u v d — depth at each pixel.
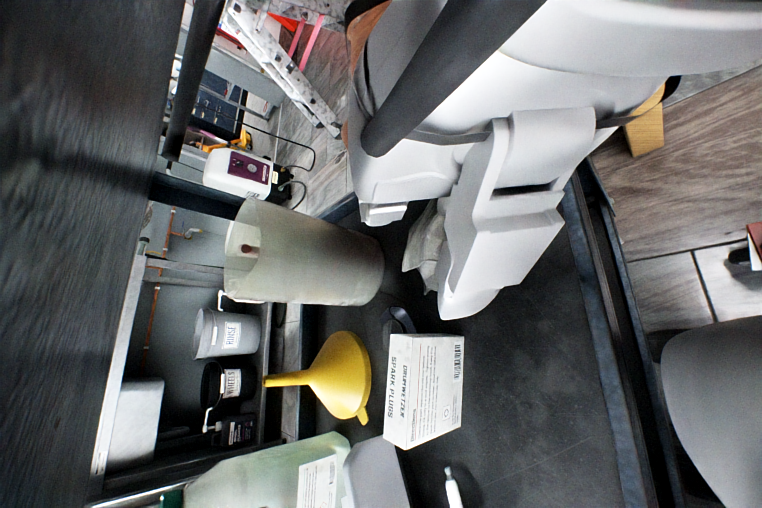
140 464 1.191
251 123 4.067
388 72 0.059
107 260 0.142
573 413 0.221
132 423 1.201
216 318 1.613
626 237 0.617
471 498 0.269
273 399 1.848
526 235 0.075
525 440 0.244
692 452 0.124
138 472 1.163
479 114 0.053
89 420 0.203
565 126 0.055
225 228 2.143
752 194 0.480
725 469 0.093
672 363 0.141
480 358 0.291
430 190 0.097
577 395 0.222
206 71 4.344
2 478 0.053
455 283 0.094
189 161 2.065
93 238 0.097
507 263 0.086
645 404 0.429
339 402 0.407
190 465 1.286
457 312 0.126
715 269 0.502
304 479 0.355
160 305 1.744
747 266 0.471
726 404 0.090
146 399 1.258
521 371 0.258
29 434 0.066
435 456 0.308
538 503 0.226
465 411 0.292
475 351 0.297
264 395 1.601
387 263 0.429
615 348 0.186
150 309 1.703
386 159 0.074
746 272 0.471
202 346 1.521
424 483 0.312
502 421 0.262
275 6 1.491
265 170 2.080
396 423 0.246
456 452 0.291
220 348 1.594
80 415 0.151
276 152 2.793
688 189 0.549
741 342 0.088
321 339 0.532
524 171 0.062
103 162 0.086
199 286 1.903
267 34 1.258
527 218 0.075
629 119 0.059
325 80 2.165
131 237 0.259
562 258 0.249
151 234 1.797
